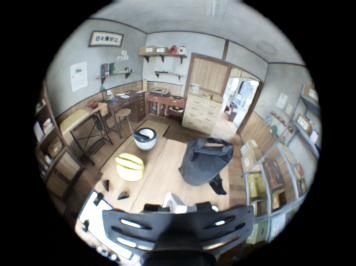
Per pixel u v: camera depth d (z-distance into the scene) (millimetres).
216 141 294
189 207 101
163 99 1838
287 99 555
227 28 559
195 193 375
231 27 480
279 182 402
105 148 1210
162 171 457
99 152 1107
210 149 336
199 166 313
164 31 1134
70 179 414
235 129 2496
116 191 298
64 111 439
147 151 548
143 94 1773
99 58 665
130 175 354
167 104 1888
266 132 1146
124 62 1241
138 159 405
